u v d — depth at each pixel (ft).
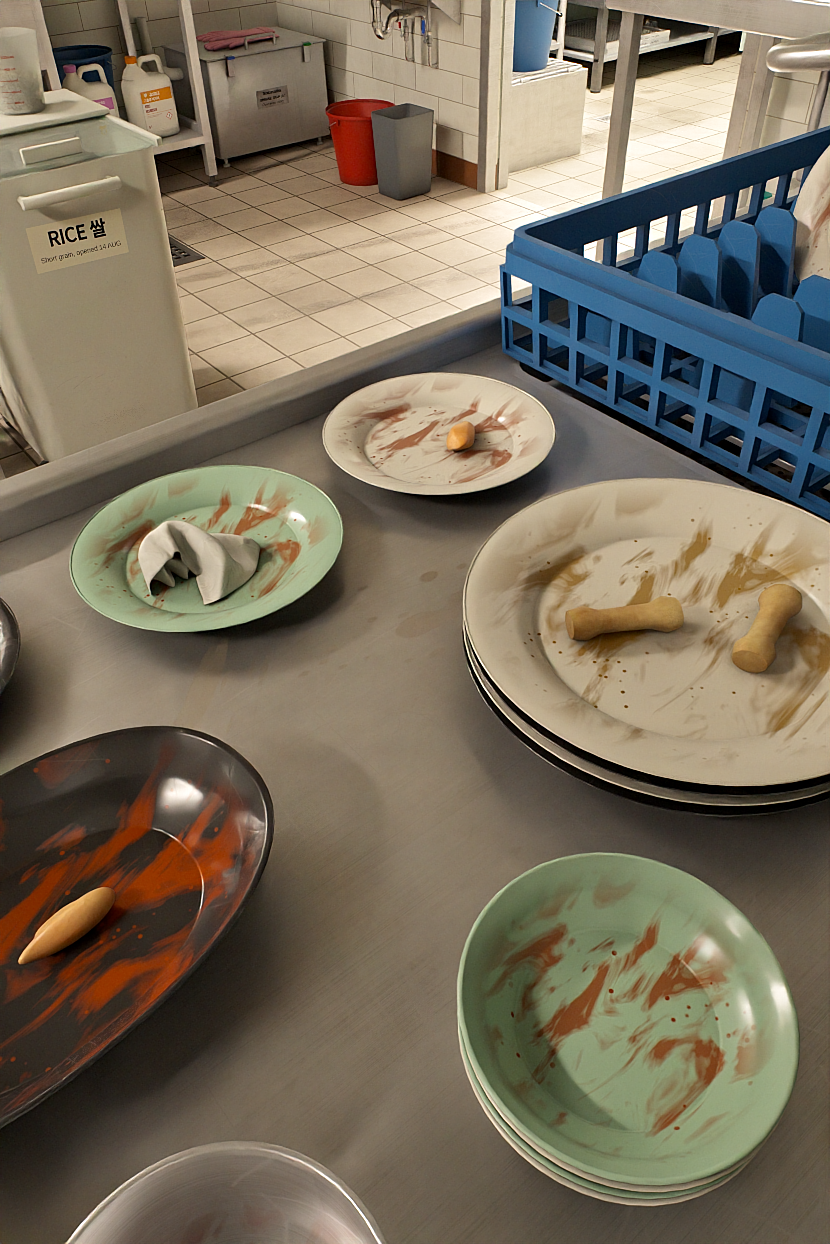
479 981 1.058
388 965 1.224
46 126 7.007
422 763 1.474
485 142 11.781
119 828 1.363
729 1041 1.040
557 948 1.139
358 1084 1.112
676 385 2.084
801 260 2.624
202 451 2.134
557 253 2.184
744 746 1.337
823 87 3.256
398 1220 1.006
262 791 1.278
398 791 1.434
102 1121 1.088
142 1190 0.882
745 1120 0.941
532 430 2.125
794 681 1.461
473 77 11.465
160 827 1.357
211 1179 0.915
